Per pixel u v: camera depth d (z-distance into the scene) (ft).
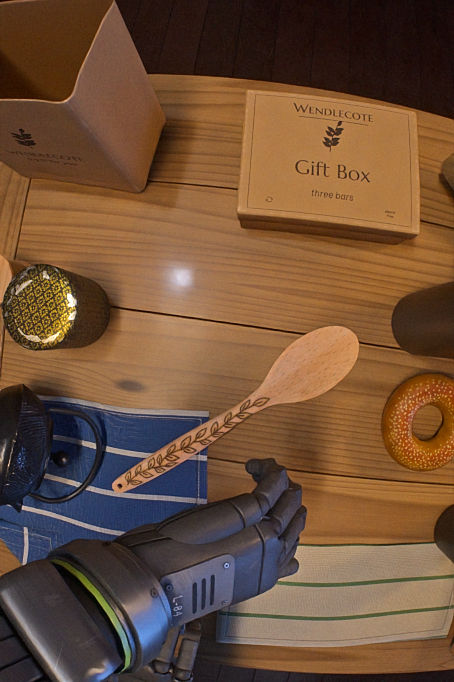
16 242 1.555
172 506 1.513
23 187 1.547
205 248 1.490
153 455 1.466
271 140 1.249
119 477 1.481
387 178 1.220
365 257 1.442
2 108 0.886
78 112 0.884
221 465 1.501
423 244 1.421
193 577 0.596
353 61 4.050
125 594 0.493
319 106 1.232
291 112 1.241
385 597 1.446
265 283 1.475
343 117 1.226
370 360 1.449
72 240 1.532
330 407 1.465
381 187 1.223
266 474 0.793
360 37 4.029
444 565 1.422
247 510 0.673
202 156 1.484
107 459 1.533
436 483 1.450
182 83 1.484
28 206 1.547
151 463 1.457
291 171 1.246
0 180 1.556
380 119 1.215
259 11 4.124
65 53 1.108
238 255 1.481
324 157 1.236
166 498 1.515
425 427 1.435
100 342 1.531
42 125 0.978
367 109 1.218
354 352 1.416
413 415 1.345
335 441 1.466
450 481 1.429
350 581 1.457
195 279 1.496
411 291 1.430
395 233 1.251
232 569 0.637
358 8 4.014
